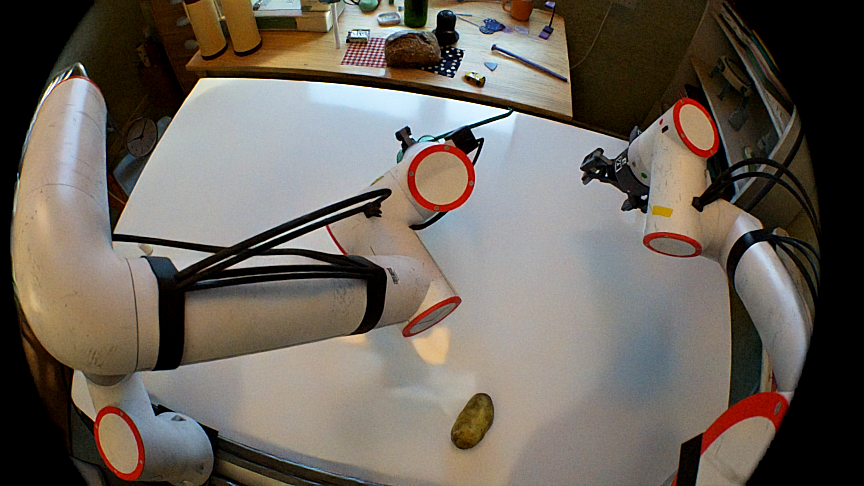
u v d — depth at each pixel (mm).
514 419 679
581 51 1593
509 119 982
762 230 330
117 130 1354
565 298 783
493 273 802
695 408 673
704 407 672
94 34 1278
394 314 409
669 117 404
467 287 788
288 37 1223
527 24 1299
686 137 387
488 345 739
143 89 2005
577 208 875
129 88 1860
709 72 1260
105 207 216
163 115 2049
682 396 688
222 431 644
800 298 216
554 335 749
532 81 1149
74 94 202
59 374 1168
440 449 654
